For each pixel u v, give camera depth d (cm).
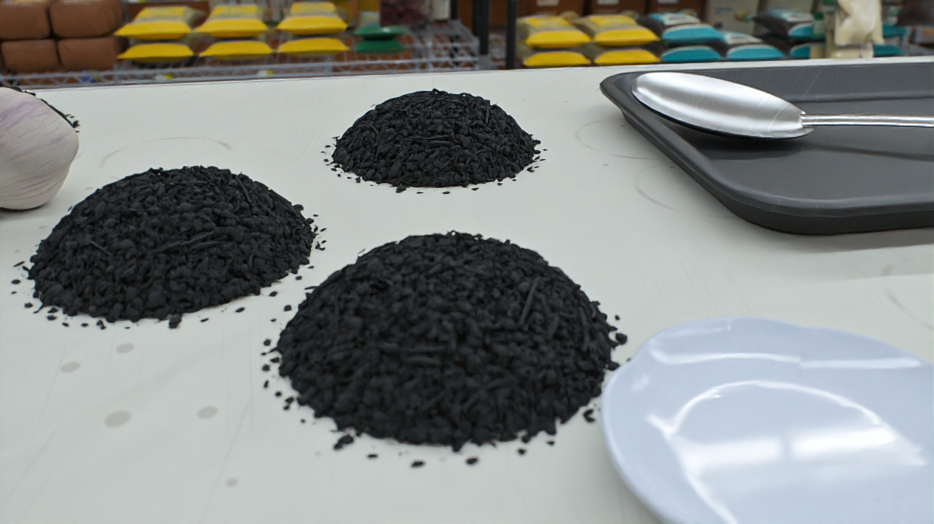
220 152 40.5
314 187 36.3
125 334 25.1
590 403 22.1
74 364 23.6
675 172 38.3
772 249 30.9
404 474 19.5
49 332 25.2
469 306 21.9
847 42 169.4
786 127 42.5
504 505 18.6
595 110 47.6
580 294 24.7
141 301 25.9
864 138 42.4
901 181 36.7
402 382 21.0
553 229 32.4
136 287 26.2
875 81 49.8
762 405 20.9
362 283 23.8
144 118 45.7
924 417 20.2
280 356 24.1
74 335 25.0
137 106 47.9
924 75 50.4
